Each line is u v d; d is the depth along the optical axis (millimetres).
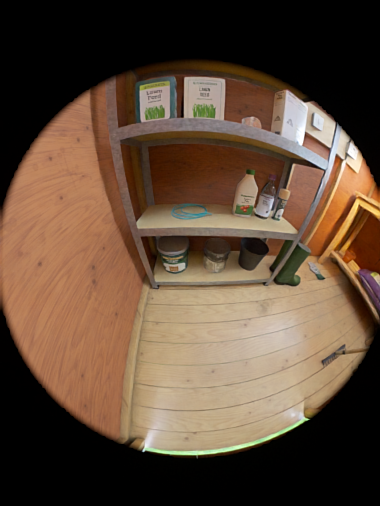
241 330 591
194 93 200
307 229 827
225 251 699
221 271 796
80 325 232
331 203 614
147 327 598
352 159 280
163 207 637
